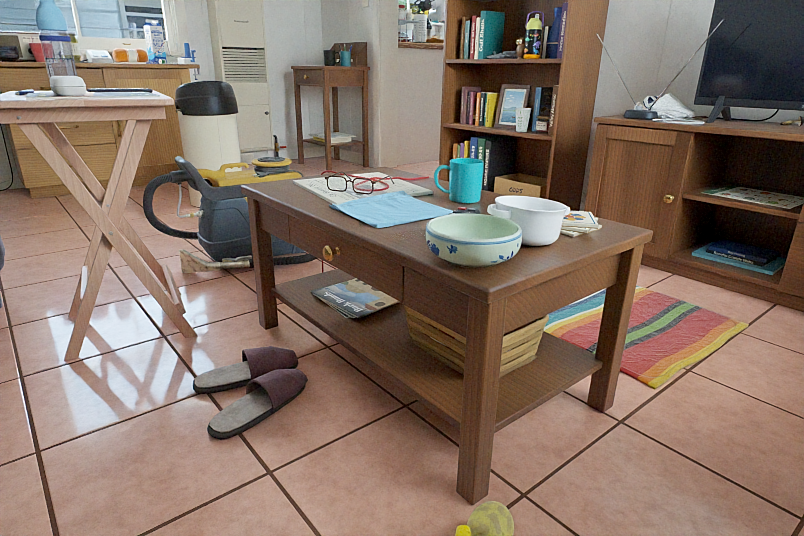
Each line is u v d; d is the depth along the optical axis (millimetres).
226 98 2675
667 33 2206
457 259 803
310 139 4087
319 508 913
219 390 1228
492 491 955
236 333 1508
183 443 1066
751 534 872
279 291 1480
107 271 1950
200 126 2659
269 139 4041
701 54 2123
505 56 2629
